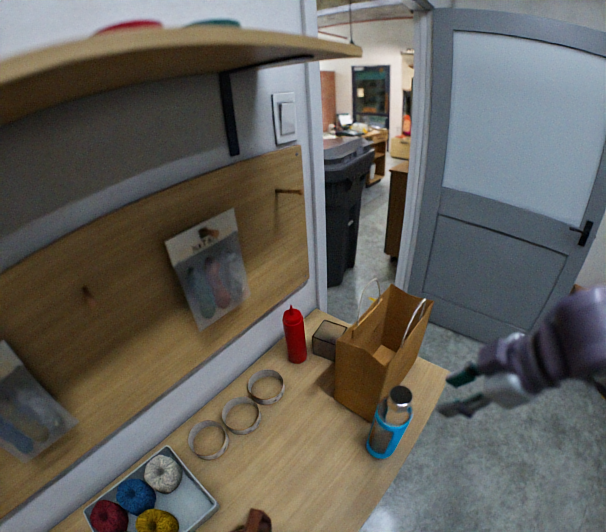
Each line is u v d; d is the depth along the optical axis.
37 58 0.102
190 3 0.324
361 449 0.598
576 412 1.224
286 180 0.657
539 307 1.431
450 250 1.674
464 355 1.754
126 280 0.431
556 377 0.201
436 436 1.334
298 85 0.589
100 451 0.477
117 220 0.386
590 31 0.565
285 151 0.619
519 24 0.768
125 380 0.480
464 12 0.887
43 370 0.338
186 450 0.604
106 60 0.154
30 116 0.234
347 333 0.602
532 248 1.317
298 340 0.761
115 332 0.439
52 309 0.335
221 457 0.593
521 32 0.786
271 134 0.590
